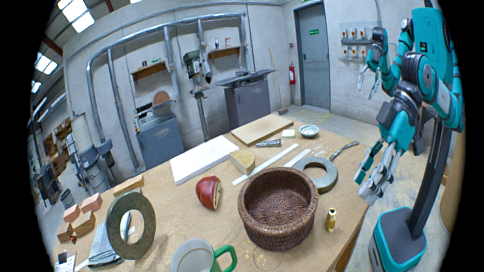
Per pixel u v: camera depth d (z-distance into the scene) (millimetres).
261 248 317
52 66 2893
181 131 2989
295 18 3444
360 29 2110
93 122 1986
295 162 554
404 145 186
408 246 527
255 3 3212
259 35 3452
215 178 484
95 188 1799
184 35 2625
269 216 380
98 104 1997
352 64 2562
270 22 3527
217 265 221
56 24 1627
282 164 564
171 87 2718
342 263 660
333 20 2597
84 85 1748
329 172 443
